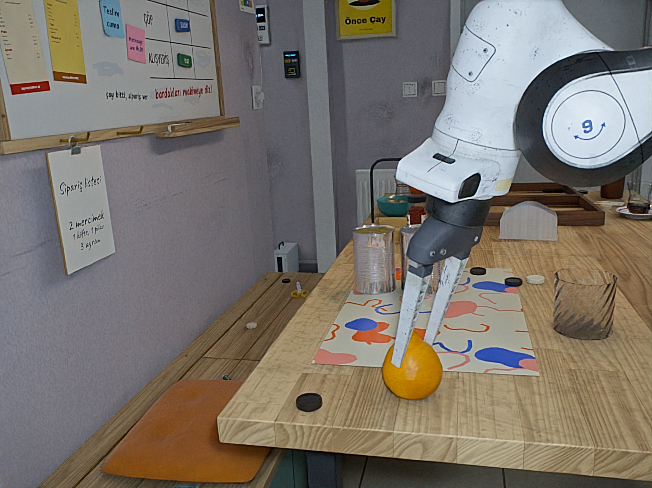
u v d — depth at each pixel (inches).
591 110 16.38
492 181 21.63
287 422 25.61
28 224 41.15
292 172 141.56
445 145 21.90
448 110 21.92
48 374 43.24
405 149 134.23
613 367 28.94
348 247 53.97
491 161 21.29
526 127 17.78
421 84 129.88
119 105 51.03
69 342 45.51
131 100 52.85
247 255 82.74
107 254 46.99
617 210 60.52
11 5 38.82
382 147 135.27
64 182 41.89
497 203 67.52
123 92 51.61
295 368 30.56
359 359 31.08
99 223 45.93
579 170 17.21
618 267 44.23
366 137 135.50
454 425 24.67
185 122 62.40
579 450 22.88
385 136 134.49
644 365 28.98
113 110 50.16
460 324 34.97
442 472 68.42
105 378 50.12
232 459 40.93
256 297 77.70
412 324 24.92
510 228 53.68
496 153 21.32
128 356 53.53
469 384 28.00
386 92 131.97
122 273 52.49
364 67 131.67
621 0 120.09
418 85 130.07
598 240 51.95
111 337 50.93
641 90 16.07
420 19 126.56
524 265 45.90
